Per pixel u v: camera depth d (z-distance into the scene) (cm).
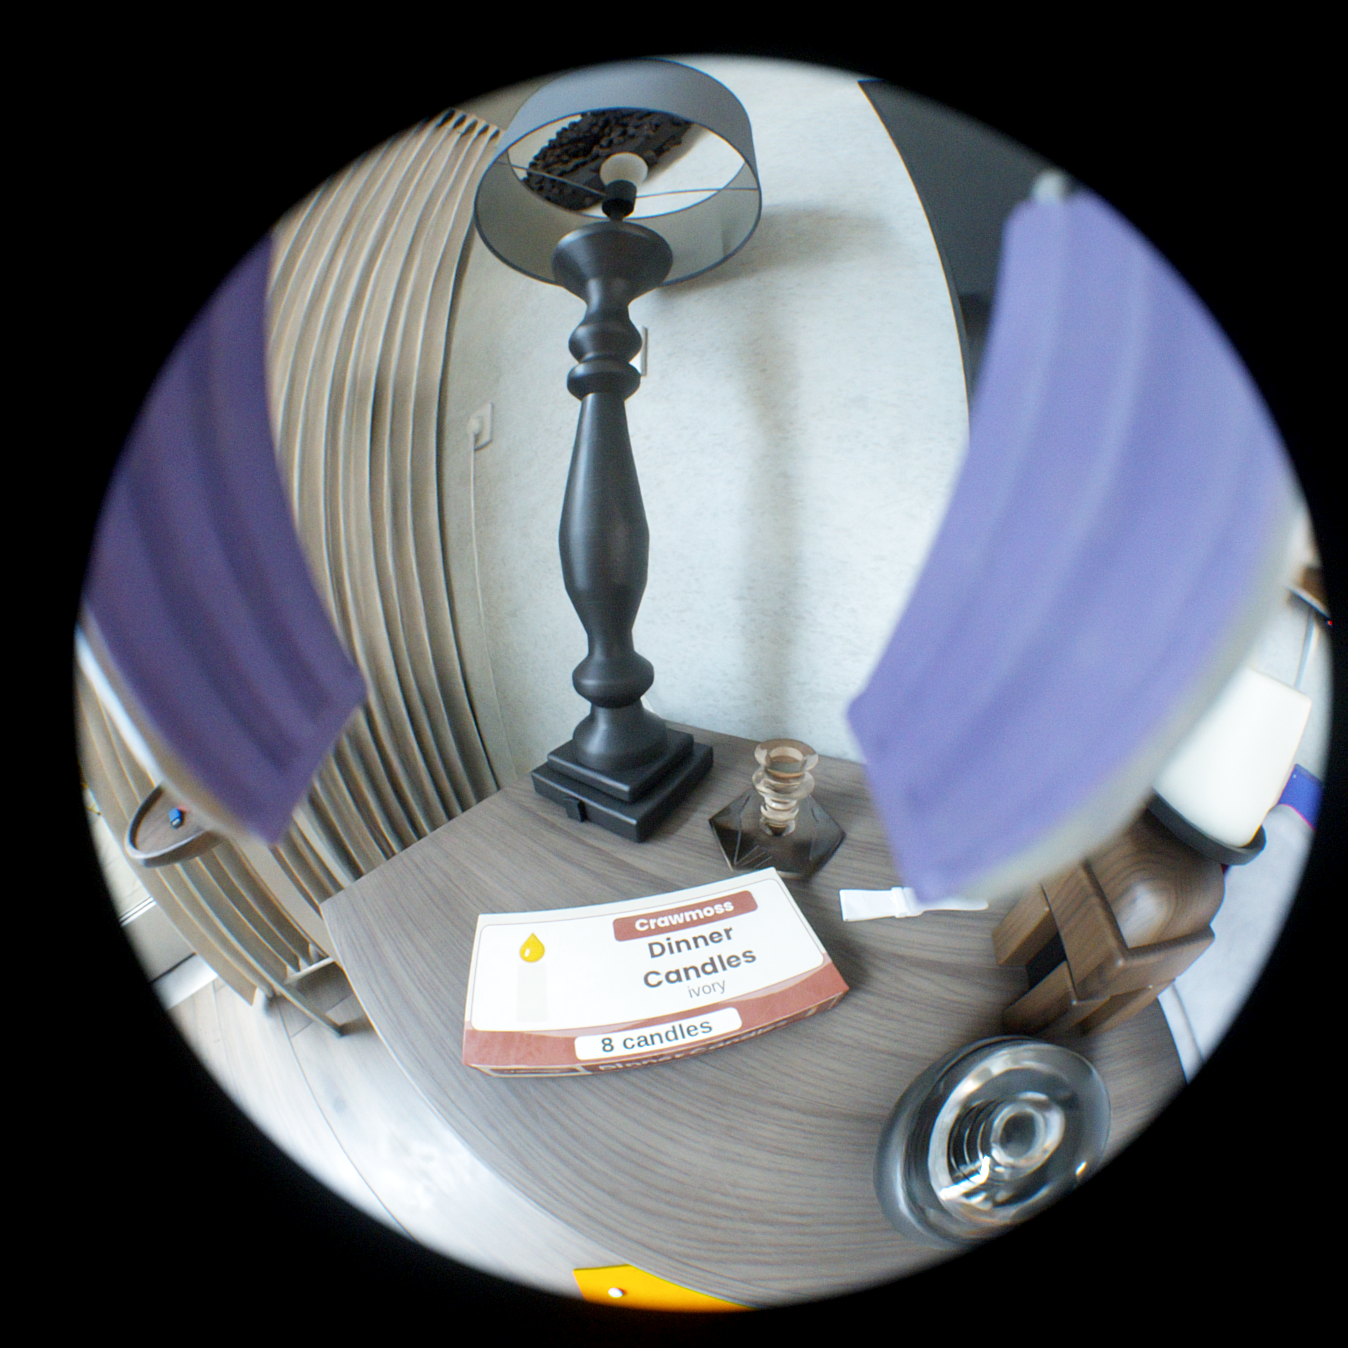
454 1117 5.9
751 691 44.1
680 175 18.4
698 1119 8.3
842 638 36.8
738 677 44.3
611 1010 12.1
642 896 21.7
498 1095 7.9
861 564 33.4
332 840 48.6
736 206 16.7
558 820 28.6
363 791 55.9
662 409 36.7
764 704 43.8
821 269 21.7
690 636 45.7
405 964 13.2
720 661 44.8
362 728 56.3
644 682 28.8
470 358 48.2
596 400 20.9
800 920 17.1
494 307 41.1
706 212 19.4
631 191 12.2
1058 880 10.9
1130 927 5.4
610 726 29.4
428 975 13.2
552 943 15.3
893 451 27.8
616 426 22.0
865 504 31.1
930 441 25.7
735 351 30.3
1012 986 11.4
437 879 20.4
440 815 75.9
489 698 77.1
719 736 43.1
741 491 36.5
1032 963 11.6
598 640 27.6
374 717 58.6
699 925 17.2
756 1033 12.0
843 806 30.1
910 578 31.4
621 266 15.5
